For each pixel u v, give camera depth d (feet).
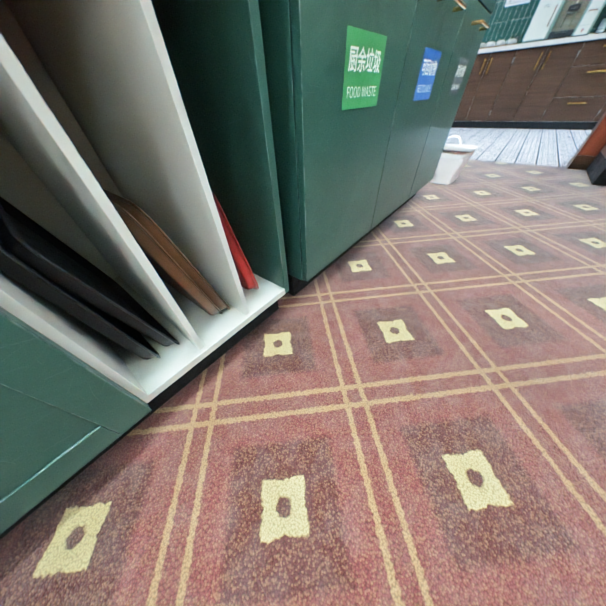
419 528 1.133
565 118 9.966
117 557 1.106
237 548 1.110
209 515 1.204
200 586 1.028
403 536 1.115
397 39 1.617
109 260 1.910
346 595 0.992
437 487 1.247
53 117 0.654
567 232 3.282
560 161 6.217
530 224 3.520
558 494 1.203
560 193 4.439
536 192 4.538
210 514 1.206
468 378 1.705
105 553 1.118
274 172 1.340
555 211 3.833
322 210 1.818
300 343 2.017
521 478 1.259
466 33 2.564
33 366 0.788
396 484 1.264
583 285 2.420
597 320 2.060
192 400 1.674
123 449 1.454
